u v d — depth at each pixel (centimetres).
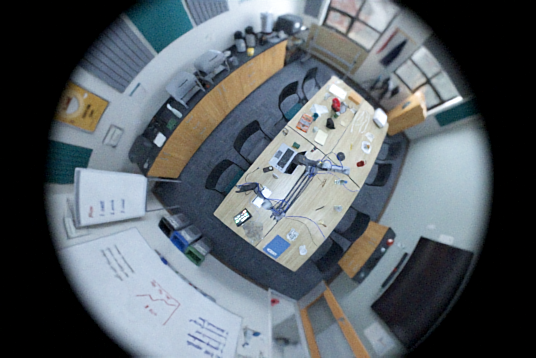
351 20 87.5
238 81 156.7
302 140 135.5
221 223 203.7
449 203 67.3
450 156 80.9
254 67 154.2
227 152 209.7
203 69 101.6
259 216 131.1
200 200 205.6
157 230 142.4
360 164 125.7
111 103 54.6
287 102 214.6
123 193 93.2
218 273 162.4
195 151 199.4
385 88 156.2
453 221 52.4
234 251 201.2
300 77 218.5
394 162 209.6
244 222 124.2
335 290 164.0
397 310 53.1
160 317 48.3
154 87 89.7
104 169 81.6
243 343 68.1
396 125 174.5
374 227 171.4
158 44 52.8
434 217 85.0
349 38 126.3
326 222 131.0
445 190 80.2
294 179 133.4
